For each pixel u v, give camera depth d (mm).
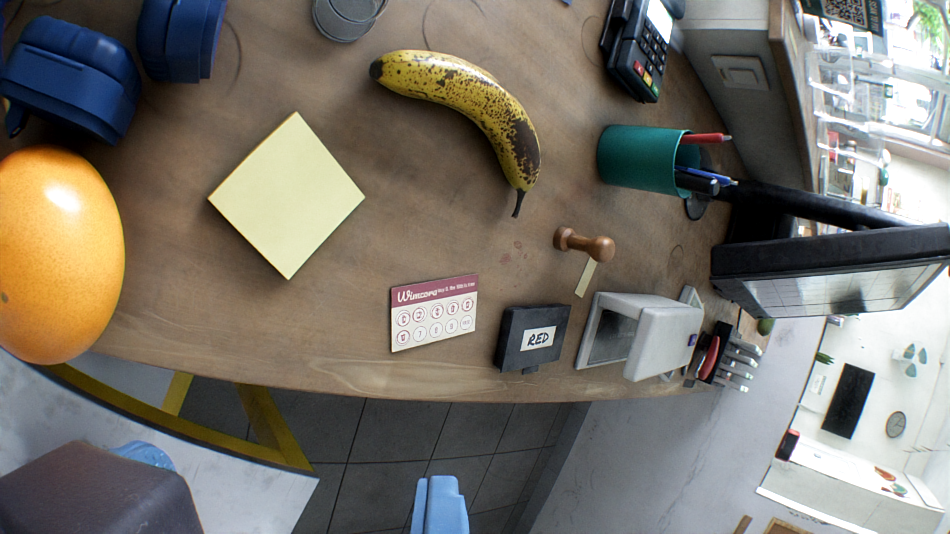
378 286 322
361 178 294
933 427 2053
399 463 1587
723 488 1584
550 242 437
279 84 240
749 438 1580
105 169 180
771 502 1385
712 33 471
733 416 1672
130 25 164
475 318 394
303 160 254
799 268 365
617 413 2114
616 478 1997
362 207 299
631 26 409
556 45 382
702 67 564
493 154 364
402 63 262
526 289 430
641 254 570
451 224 353
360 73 273
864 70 1632
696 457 1738
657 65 436
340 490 1428
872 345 2997
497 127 322
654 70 438
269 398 592
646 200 548
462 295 375
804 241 365
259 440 504
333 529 1442
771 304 535
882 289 368
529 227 412
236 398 1116
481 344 407
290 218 257
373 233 310
